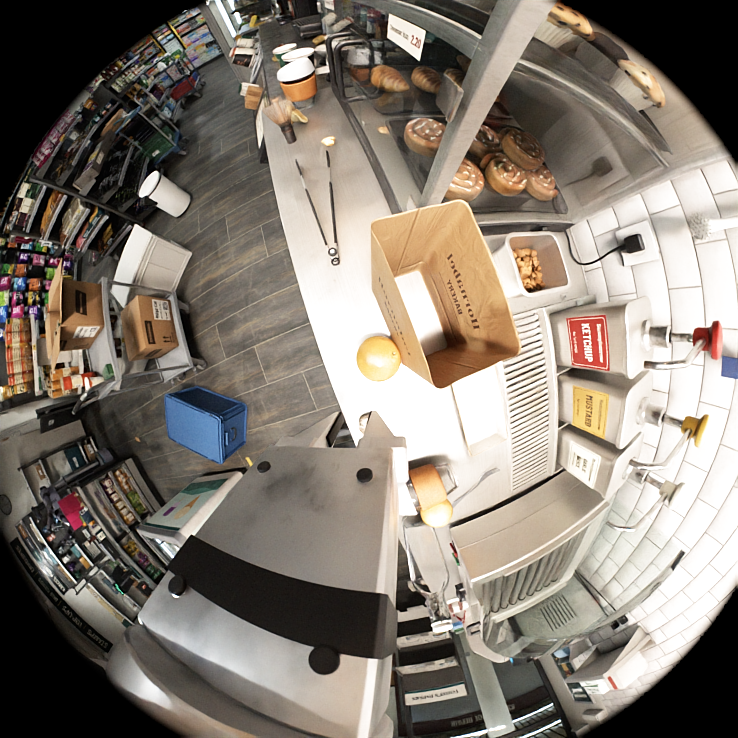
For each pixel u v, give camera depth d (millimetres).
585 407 276
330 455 76
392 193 249
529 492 425
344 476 64
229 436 1126
